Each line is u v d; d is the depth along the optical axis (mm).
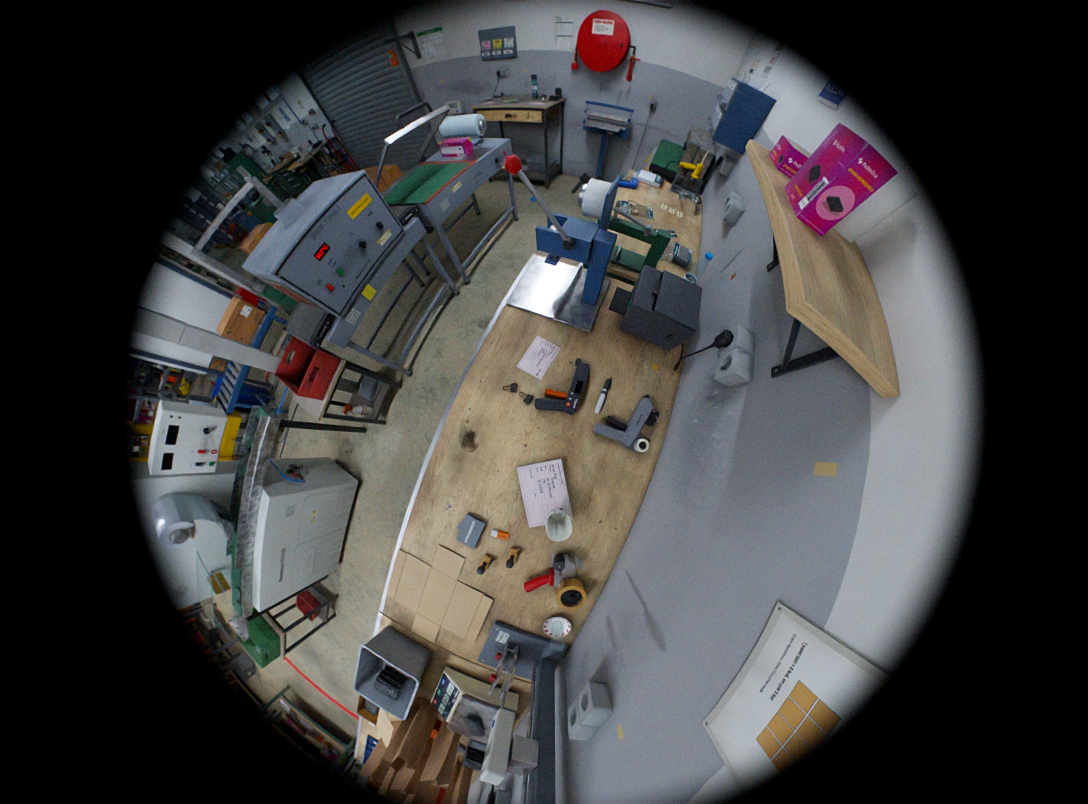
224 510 492
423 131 1654
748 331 380
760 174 164
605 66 774
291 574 774
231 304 804
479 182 1140
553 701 355
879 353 102
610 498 637
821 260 119
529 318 742
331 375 925
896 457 91
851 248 133
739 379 378
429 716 398
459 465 651
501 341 725
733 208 492
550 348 720
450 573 581
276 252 437
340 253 649
